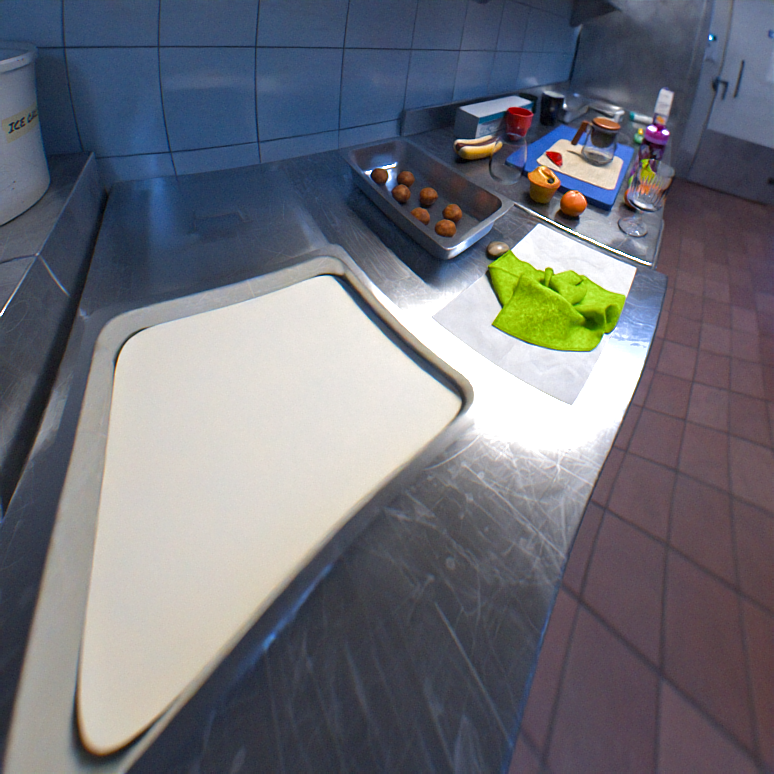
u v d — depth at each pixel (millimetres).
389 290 306
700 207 2011
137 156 253
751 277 1064
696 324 841
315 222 388
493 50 1096
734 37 2247
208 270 199
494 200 490
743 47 2191
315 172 522
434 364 184
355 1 612
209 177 370
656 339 811
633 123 1342
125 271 108
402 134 797
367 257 354
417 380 166
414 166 615
